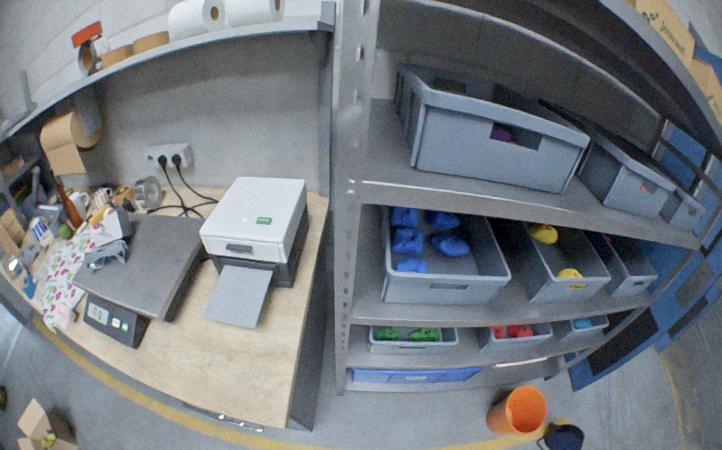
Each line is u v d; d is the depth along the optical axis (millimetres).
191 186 909
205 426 919
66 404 623
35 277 435
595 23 229
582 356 956
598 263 582
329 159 799
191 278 592
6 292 627
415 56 616
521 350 835
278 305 569
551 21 370
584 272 644
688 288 444
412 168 366
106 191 767
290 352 487
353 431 1024
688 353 877
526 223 871
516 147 318
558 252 760
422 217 842
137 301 425
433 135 321
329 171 830
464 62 612
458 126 309
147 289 453
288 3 514
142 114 682
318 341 1034
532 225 865
